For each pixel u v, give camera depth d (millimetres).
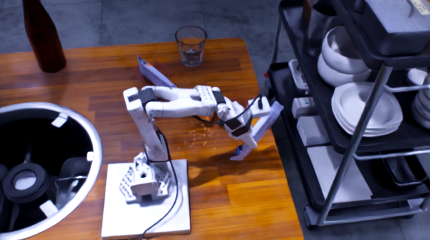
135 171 845
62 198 1074
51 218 869
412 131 1300
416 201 1607
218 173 954
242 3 2652
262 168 966
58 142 1173
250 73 1174
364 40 1056
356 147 1179
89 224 866
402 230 1663
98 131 1026
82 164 1128
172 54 1219
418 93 1278
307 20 1638
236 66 1192
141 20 2511
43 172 1016
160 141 825
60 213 877
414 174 1555
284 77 1928
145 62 1111
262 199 913
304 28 1627
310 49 1503
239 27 2492
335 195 1375
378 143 1230
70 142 1160
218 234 858
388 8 998
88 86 1125
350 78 1340
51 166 1160
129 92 745
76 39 2380
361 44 1019
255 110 802
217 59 1210
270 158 985
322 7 1465
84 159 1116
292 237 858
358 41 1033
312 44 1483
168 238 850
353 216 1535
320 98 1383
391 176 1513
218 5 2632
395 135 1288
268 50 2361
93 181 930
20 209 1066
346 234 1647
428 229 1668
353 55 1413
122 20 2506
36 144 1173
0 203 1082
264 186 935
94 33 2420
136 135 1020
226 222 876
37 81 1133
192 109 766
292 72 1847
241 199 912
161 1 2644
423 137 1286
